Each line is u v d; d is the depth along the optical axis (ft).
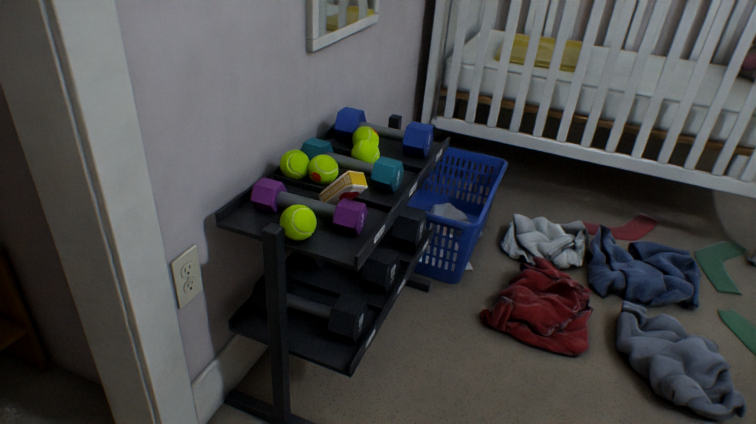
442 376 4.484
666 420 4.256
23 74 2.198
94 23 2.142
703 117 5.766
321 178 3.618
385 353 4.661
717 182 5.808
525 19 8.245
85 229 2.586
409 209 4.646
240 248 3.809
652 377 4.400
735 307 5.548
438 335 4.896
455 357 4.678
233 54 3.135
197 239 3.289
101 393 4.105
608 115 6.145
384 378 4.422
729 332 5.208
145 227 2.741
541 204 7.145
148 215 2.738
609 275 5.440
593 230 6.638
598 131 8.602
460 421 4.113
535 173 7.944
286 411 3.863
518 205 7.078
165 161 2.830
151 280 2.897
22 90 2.252
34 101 2.257
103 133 2.330
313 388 4.285
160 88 2.654
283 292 3.254
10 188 3.274
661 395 4.387
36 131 2.354
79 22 2.078
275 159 3.944
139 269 2.783
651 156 8.470
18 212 3.376
